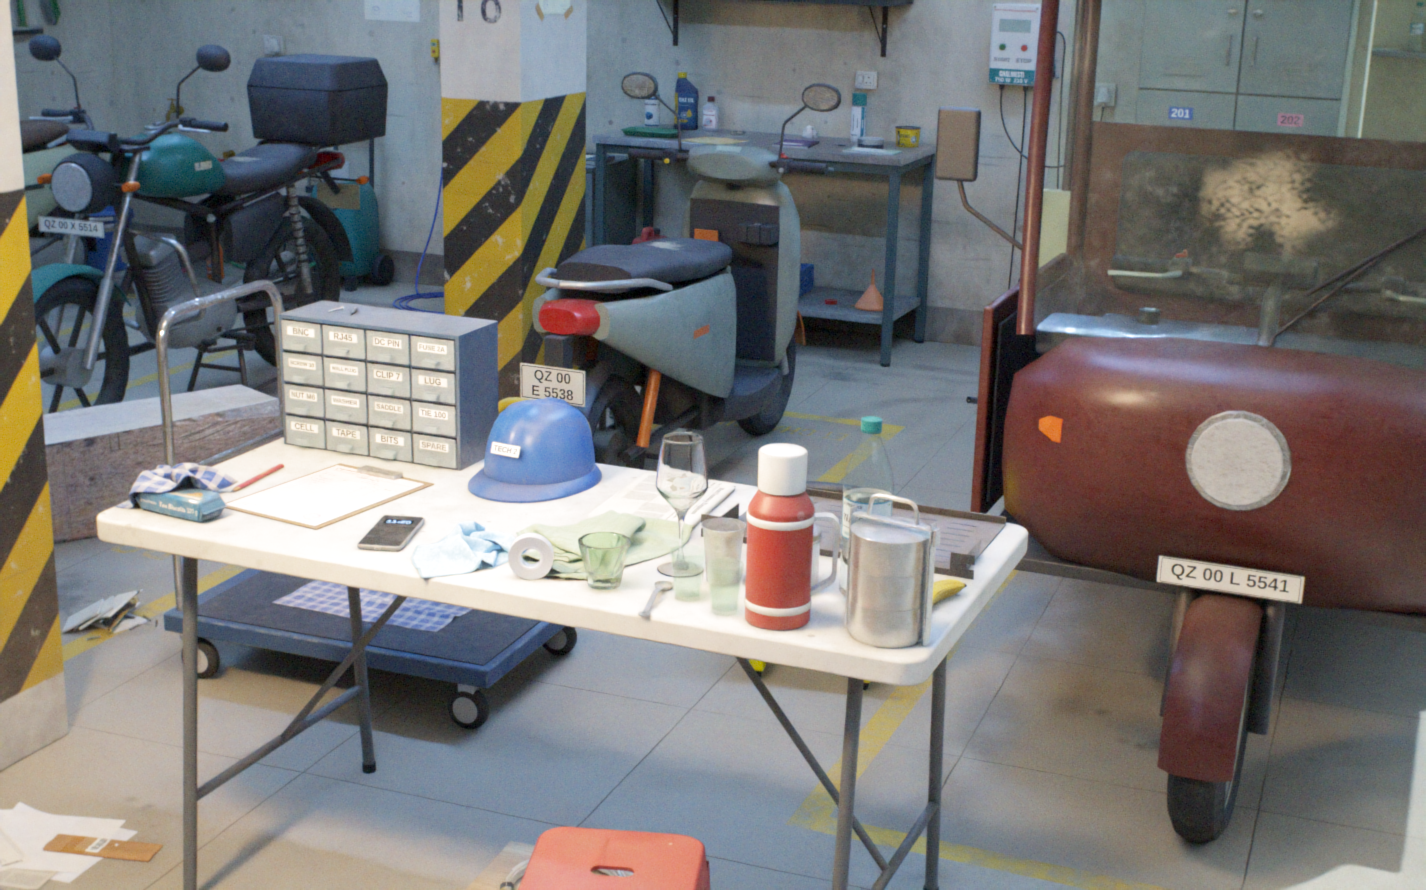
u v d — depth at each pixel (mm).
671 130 7905
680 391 5826
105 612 4647
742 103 8125
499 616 4363
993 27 7524
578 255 5318
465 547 3014
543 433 3370
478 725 4140
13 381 3783
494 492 3360
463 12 5608
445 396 3537
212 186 6471
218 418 5532
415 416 3539
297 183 9116
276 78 7044
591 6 8282
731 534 2926
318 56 7258
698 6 8089
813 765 3174
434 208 8855
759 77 8065
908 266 8023
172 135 6319
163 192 6271
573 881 2630
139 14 9221
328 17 8812
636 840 2750
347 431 3594
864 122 7806
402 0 8635
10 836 3631
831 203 8085
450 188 5780
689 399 5820
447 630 4271
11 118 3683
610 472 3537
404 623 4301
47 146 7944
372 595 4470
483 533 3087
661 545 3131
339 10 8780
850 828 2875
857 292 8048
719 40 8092
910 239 7989
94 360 6026
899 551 2676
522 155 5666
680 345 5365
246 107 9118
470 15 5602
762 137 7906
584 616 2867
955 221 7892
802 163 5859
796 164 5865
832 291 8056
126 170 6210
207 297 4324
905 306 7786
